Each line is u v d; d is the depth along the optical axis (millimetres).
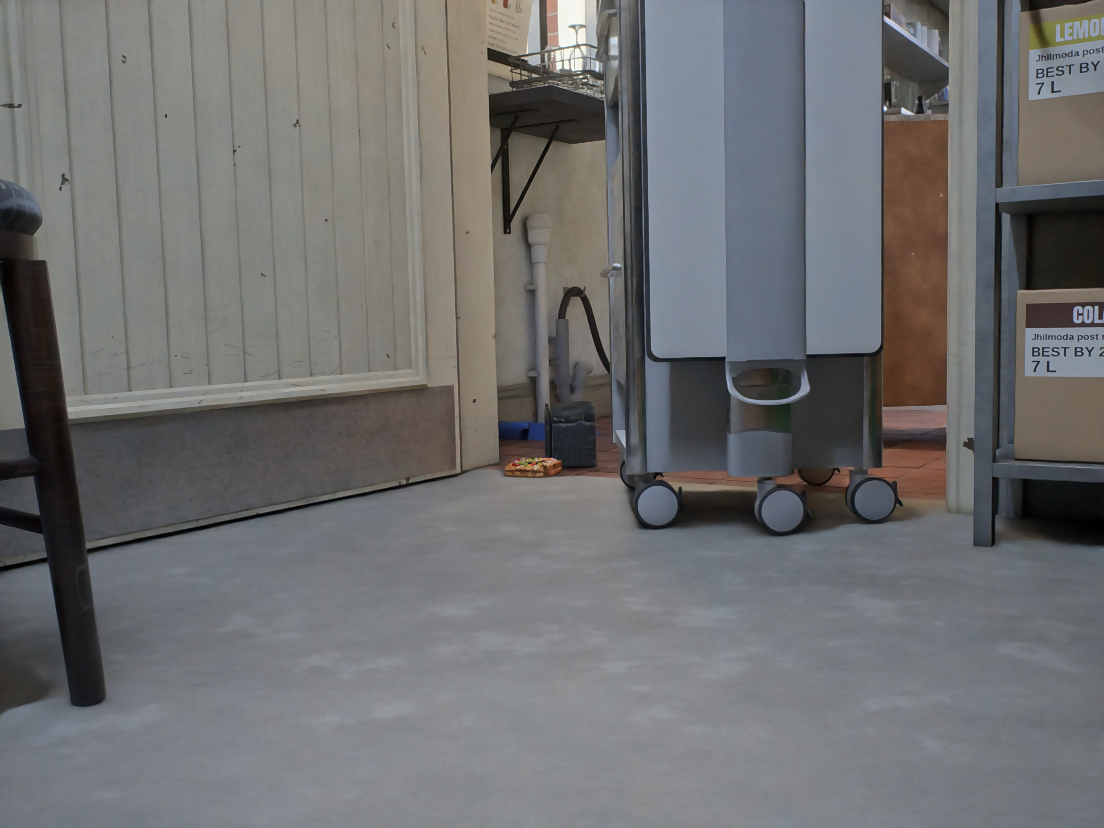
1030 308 1532
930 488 2064
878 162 1591
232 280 1863
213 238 1829
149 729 931
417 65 2224
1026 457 1551
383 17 2142
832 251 1602
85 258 1641
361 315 2116
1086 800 755
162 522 1763
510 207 3221
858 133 1587
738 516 1829
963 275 1773
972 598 1281
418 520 1866
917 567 1440
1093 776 792
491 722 928
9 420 1553
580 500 2026
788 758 838
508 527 1784
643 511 1736
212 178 1823
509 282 3228
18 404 1563
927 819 732
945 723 900
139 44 1704
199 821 757
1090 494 1711
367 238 2123
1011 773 801
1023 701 945
